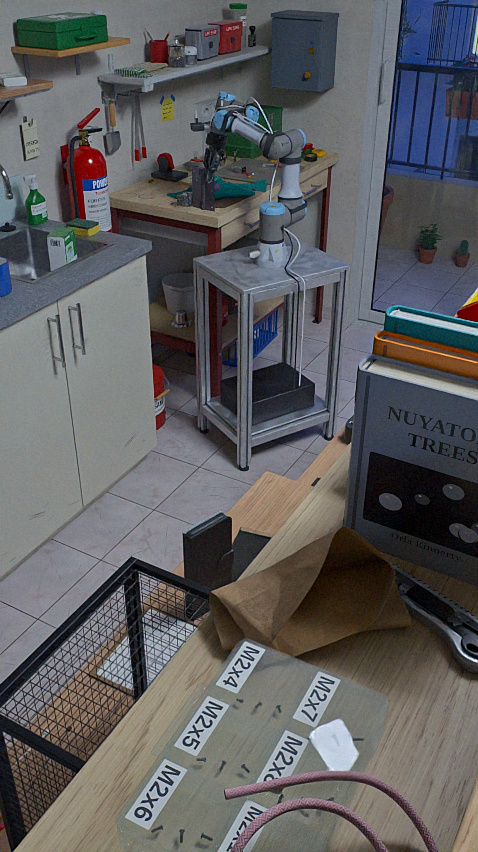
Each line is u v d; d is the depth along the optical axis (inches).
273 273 110.95
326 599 24.05
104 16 105.60
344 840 18.50
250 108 110.78
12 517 96.41
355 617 23.47
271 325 156.96
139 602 39.79
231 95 112.01
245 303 106.96
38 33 100.50
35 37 101.01
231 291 108.88
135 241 104.12
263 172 135.92
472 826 10.96
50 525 103.60
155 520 112.13
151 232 127.55
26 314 87.43
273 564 26.29
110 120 121.42
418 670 22.66
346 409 137.50
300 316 168.93
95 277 96.14
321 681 20.73
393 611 23.74
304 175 138.77
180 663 22.81
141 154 132.63
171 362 151.35
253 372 127.84
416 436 23.96
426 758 20.30
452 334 24.03
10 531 96.81
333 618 23.40
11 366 89.04
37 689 87.71
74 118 116.59
